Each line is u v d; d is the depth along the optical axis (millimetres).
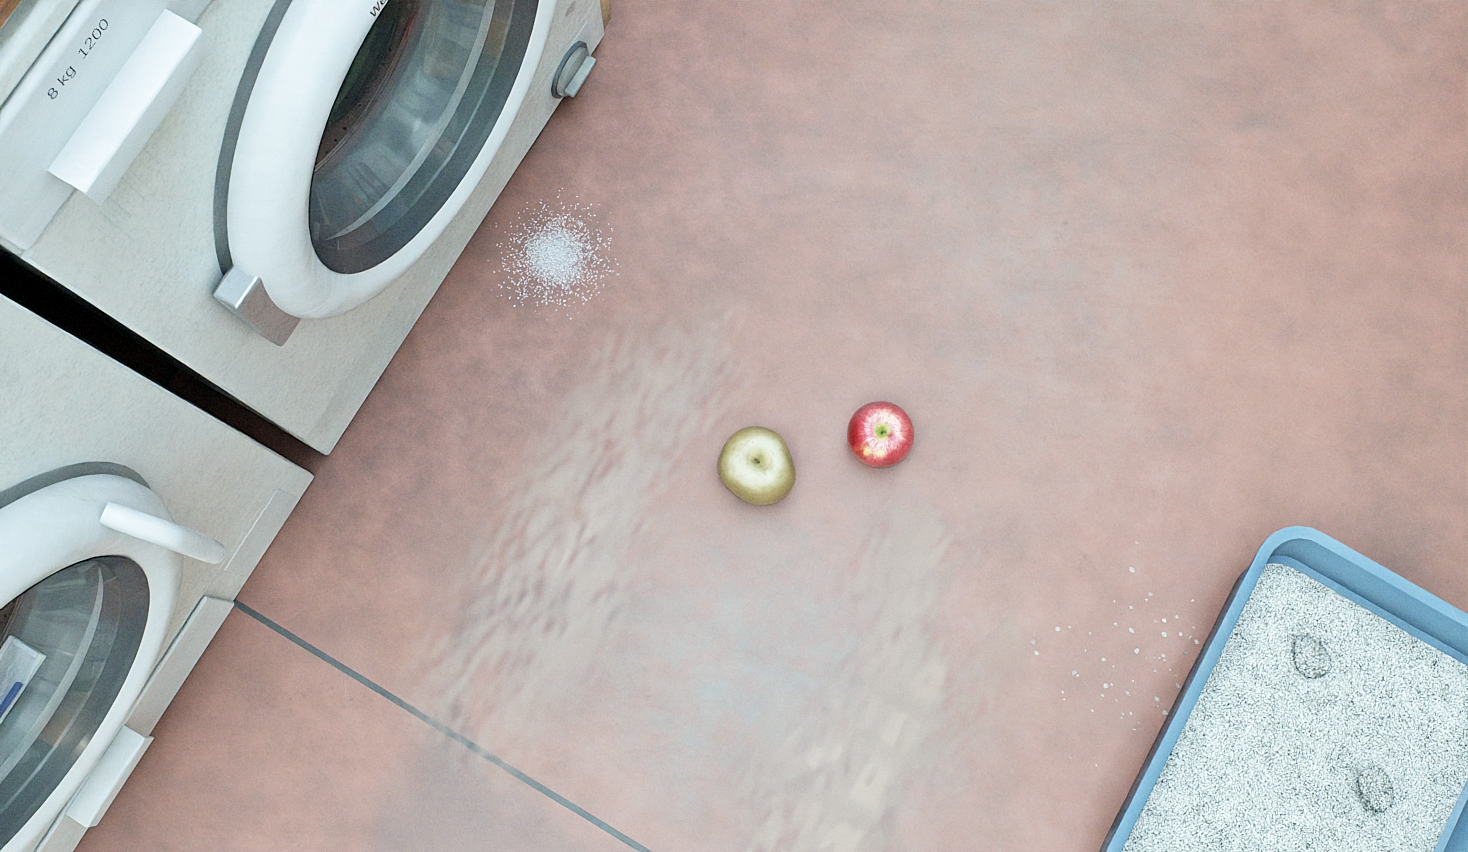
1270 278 1617
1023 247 1617
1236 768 1464
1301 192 1639
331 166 1294
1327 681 1485
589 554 1534
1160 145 1646
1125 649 1530
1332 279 1619
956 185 1629
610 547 1535
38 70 754
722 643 1520
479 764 1488
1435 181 1646
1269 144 1650
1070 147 1642
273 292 1093
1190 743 1468
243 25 918
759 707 1507
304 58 950
